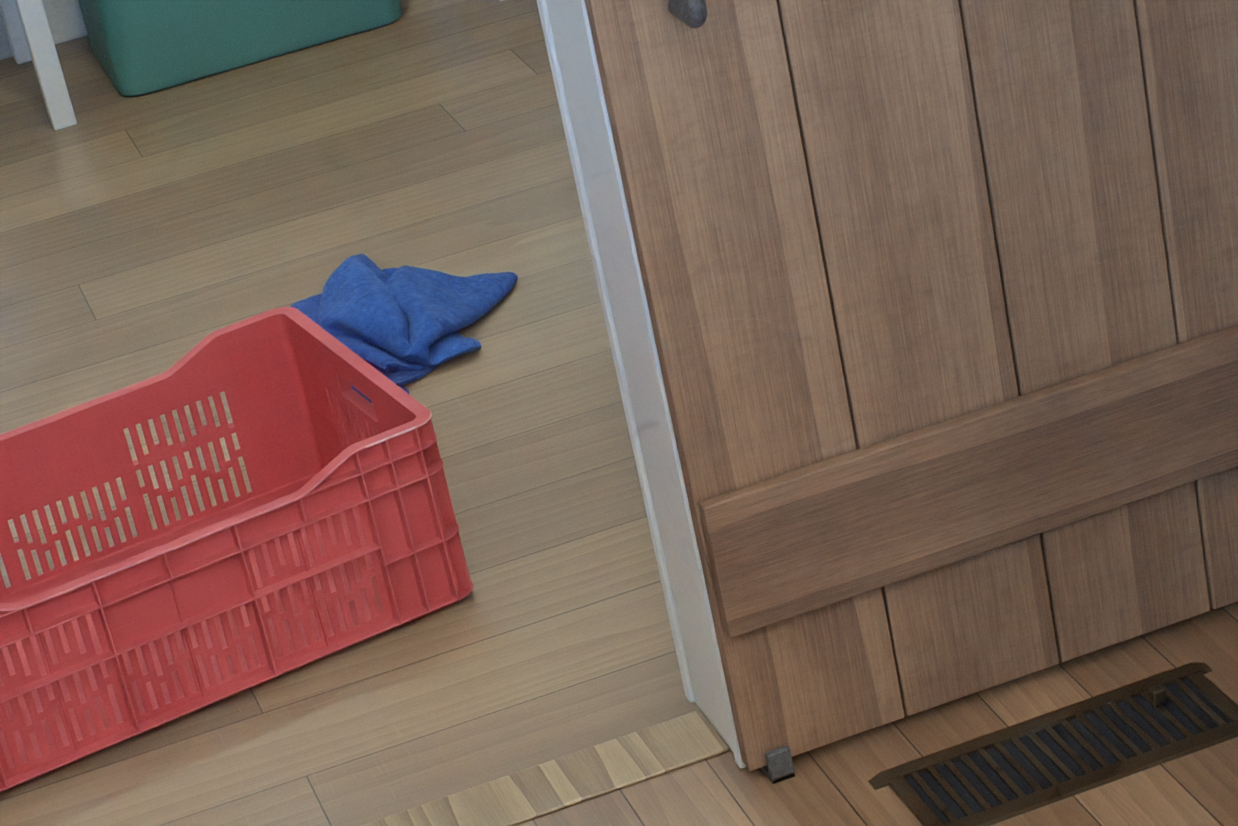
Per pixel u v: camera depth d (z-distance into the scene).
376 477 3.106
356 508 3.403
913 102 2.596
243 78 4.823
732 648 2.738
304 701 3.083
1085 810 2.666
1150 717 2.766
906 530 2.730
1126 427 2.762
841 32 2.552
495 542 3.305
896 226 2.634
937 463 2.715
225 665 3.097
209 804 2.945
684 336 2.610
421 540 3.153
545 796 2.839
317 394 3.409
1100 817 2.653
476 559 3.279
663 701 2.955
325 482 3.078
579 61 2.588
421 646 3.136
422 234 4.114
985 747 2.775
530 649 3.090
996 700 2.847
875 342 2.670
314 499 3.082
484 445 3.517
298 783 2.948
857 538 2.718
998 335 2.705
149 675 3.062
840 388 2.676
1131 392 2.751
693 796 2.800
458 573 3.185
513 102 4.498
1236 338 2.764
